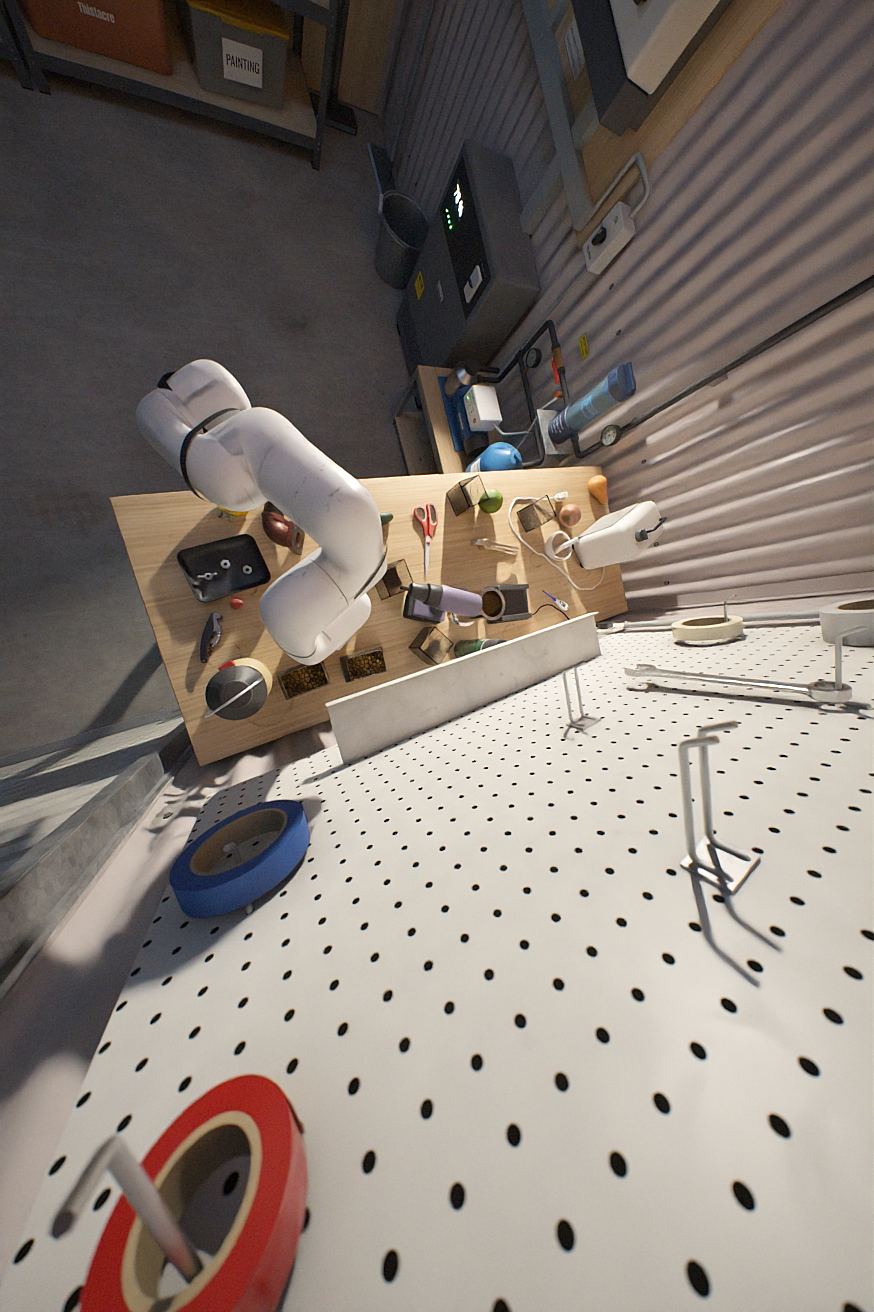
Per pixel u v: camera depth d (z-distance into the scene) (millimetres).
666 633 784
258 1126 117
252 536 773
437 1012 164
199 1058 167
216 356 1506
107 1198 124
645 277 1039
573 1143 113
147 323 1394
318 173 1707
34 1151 163
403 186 1853
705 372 980
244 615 765
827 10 621
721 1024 133
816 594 869
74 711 1288
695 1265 85
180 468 345
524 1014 154
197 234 1472
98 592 1323
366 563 384
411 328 1755
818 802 225
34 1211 123
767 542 966
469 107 1378
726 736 329
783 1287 79
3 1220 140
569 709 437
